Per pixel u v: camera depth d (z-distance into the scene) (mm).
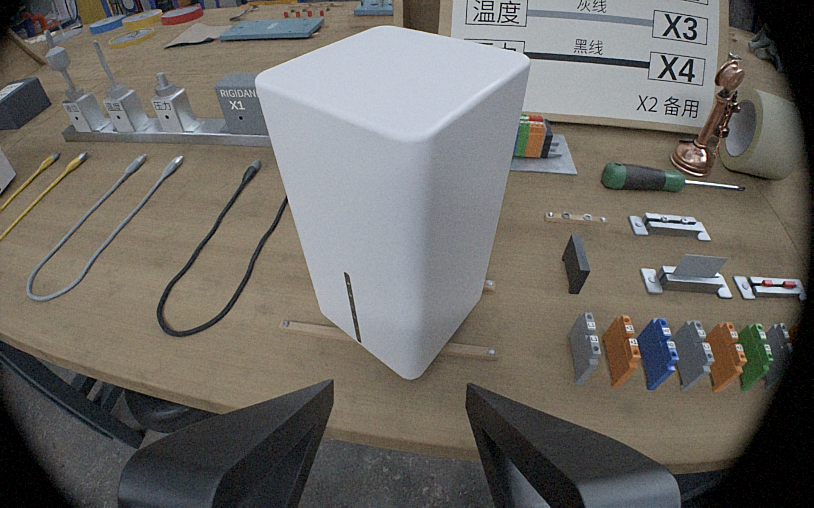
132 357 311
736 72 376
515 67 179
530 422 89
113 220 451
